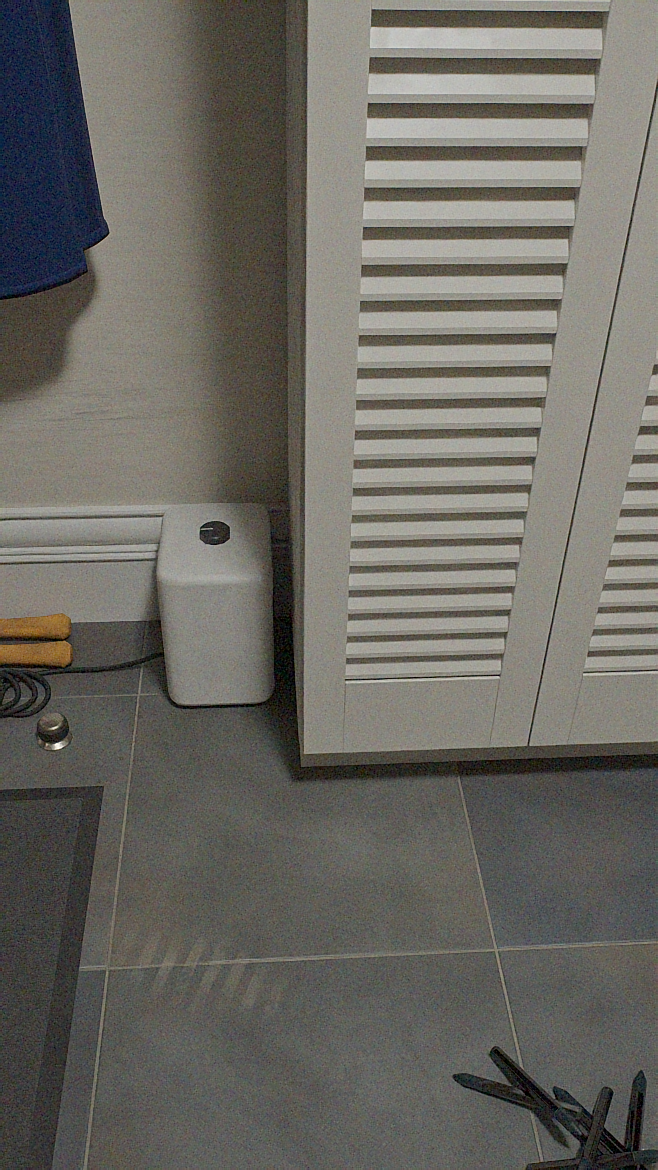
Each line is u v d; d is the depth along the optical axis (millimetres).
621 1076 977
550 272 860
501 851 1182
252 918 1106
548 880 1151
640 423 944
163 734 1318
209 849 1177
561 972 1062
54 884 1129
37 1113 935
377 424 927
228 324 1246
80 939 1080
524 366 915
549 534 1012
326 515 982
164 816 1213
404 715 1153
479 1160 915
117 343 1252
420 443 948
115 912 1111
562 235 842
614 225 828
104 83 1076
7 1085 954
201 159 1128
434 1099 957
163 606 1248
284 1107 948
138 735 1316
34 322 1229
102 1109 944
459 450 950
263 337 1259
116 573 1442
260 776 1265
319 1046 995
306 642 1078
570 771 1280
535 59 764
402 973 1058
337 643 1081
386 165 796
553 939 1092
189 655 1287
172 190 1146
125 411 1309
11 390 1281
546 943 1088
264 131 1115
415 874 1155
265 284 1219
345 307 856
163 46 1058
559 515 999
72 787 1244
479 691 1138
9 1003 1018
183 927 1096
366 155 794
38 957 1058
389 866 1163
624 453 961
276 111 1103
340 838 1192
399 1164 911
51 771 1265
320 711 1141
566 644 1103
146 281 1207
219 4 1038
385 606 1059
